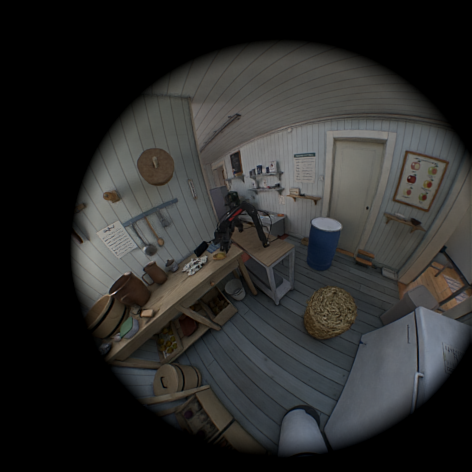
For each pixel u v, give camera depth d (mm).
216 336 939
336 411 309
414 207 831
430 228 766
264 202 2526
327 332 662
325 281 1535
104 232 255
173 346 576
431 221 738
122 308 320
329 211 1819
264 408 407
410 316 373
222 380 571
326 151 1170
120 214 331
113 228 306
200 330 812
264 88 414
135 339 264
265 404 436
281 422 309
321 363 712
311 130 1081
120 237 361
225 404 396
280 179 1922
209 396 392
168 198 608
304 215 2092
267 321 1129
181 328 748
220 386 521
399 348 318
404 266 1222
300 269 1766
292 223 2389
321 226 1359
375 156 905
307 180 1639
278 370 694
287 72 268
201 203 880
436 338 179
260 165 1848
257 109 706
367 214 1426
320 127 993
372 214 1284
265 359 783
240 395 483
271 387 563
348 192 1440
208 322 841
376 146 820
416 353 206
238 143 1737
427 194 650
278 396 496
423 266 904
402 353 278
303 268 1779
